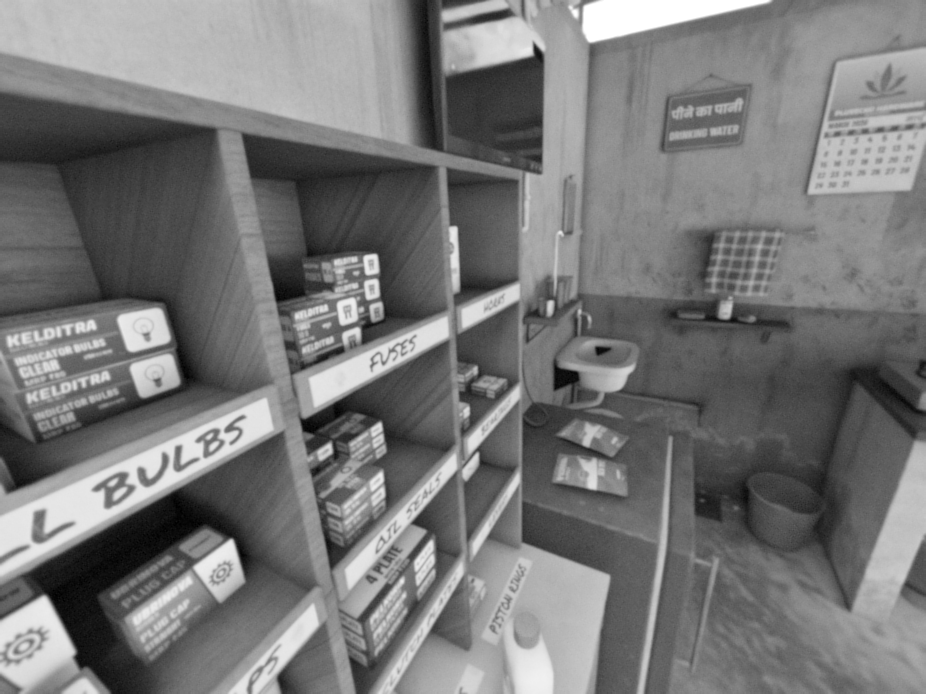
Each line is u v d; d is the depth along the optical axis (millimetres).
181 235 259
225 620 309
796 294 1649
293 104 501
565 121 1539
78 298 333
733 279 1663
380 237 465
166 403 273
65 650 237
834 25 1373
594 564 847
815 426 1760
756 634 1377
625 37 1658
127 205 279
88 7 326
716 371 1882
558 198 1575
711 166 1653
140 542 389
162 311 274
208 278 259
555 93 1395
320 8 520
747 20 1471
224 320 265
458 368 706
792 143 1515
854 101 1399
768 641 1354
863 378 1529
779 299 1682
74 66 323
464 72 711
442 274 439
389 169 412
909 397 1286
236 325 260
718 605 1482
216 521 378
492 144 842
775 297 1686
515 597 722
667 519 835
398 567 474
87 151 262
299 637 300
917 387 1256
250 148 271
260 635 297
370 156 323
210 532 333
